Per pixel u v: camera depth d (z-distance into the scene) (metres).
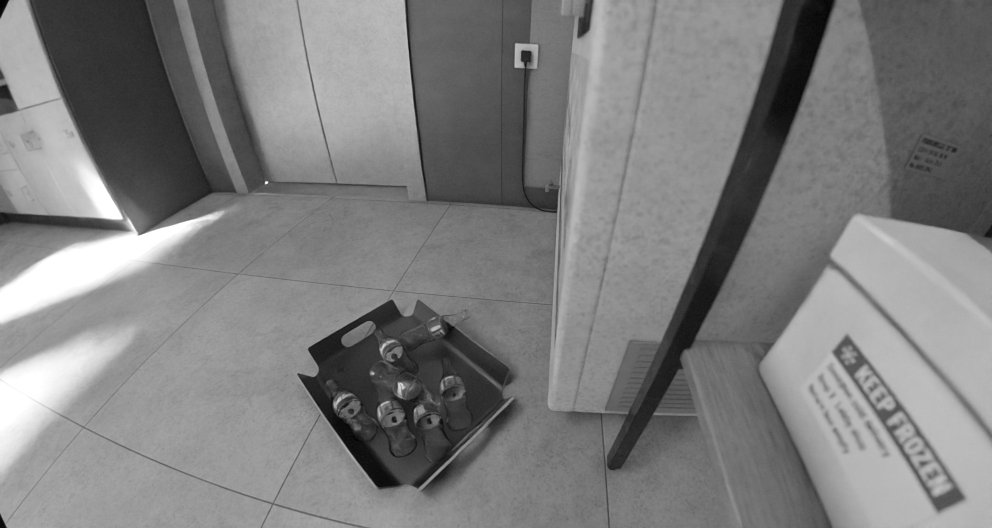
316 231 1.179
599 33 0.244
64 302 0.711
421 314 0.837
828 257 0.359
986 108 0.232
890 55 0.224
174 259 0.964
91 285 0.795
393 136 1.395
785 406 0.275
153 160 1.091
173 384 0.591
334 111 1.325
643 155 0.302
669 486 0.550
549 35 1.042
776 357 0.297
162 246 1.021
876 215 0.320
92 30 0.710
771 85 0.195
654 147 0.297
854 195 0.309
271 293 0.880
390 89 1.272
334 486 0.499
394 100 1.175
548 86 1.146
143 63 0.948
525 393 0.700
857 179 0.298
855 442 0.194
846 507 0.188
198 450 0.493
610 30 0.240
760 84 0.207
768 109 0.200
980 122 0.241
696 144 0.292
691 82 0.260
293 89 1.260
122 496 0.383
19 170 0.832
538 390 0.709
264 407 0.596
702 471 0.573
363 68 1.218
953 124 0.248
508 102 1.186
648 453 0.603
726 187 0.255
